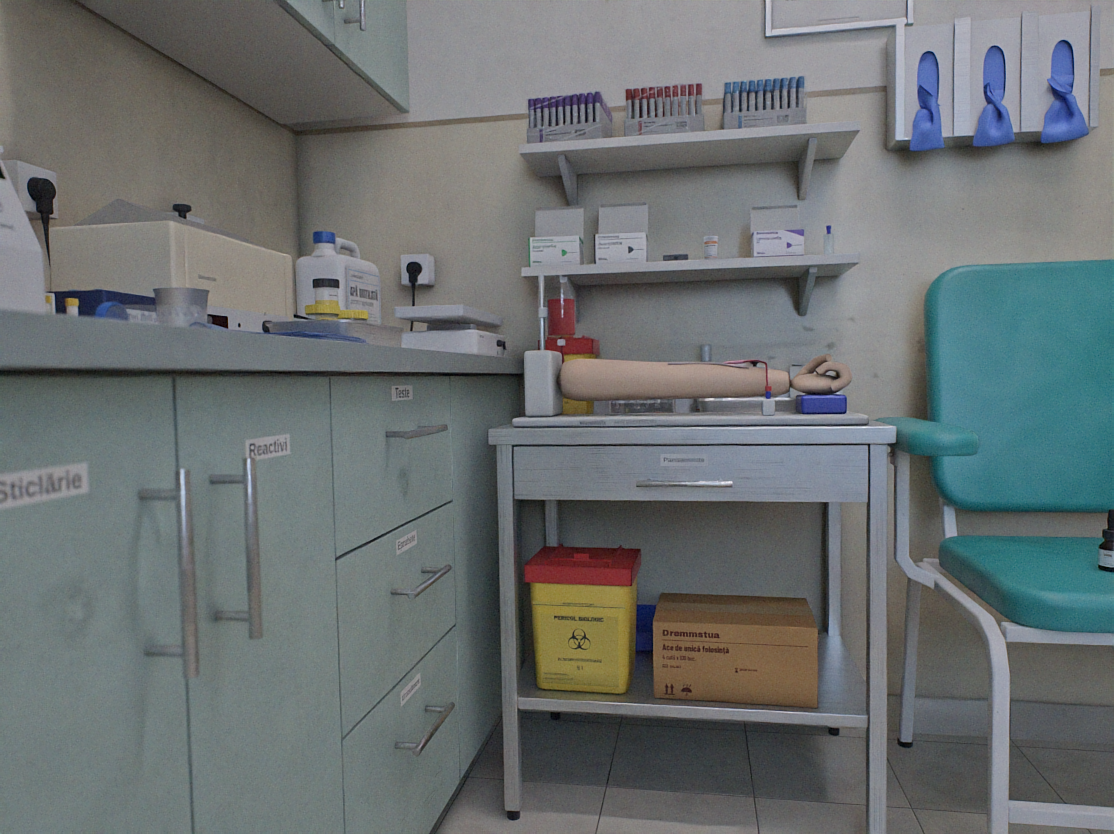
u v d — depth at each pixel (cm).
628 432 141.3
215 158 169.7
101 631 59.1
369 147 201.0
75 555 56.7
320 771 92.8
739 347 188.0
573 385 148.8
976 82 169.1
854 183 181.6
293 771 86.7
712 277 182.6
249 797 78.2
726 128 167.6
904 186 179.8
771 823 148.8
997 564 137.0
